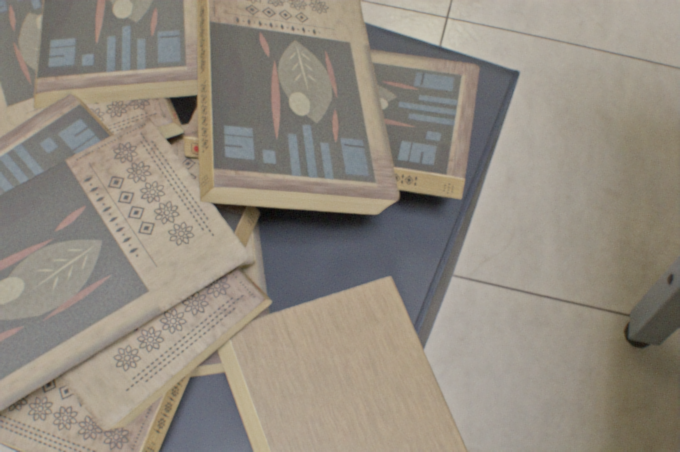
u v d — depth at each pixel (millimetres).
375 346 417
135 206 383
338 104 437
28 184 381
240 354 396
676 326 784
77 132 416
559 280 902
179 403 417
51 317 351
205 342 371
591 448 793
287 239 475
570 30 1130
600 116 1040
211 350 379
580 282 901
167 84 441
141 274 367
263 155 397
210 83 413
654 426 807
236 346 398
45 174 385
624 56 1104
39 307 353
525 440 798
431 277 463
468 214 562
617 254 923
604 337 863
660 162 1001
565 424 808
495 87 546
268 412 386
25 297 354
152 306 360
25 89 448
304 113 423
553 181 979
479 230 937
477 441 796
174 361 364
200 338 371
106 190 385
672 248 929
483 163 510
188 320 375
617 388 830
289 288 457
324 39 465
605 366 844
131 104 448
